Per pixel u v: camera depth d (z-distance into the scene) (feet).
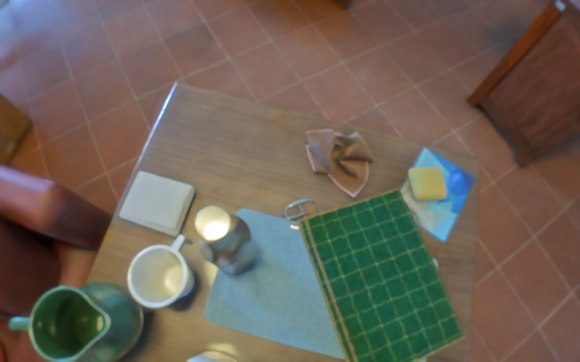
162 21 5.582
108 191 4.418
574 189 4.738
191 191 1.940
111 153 4.626
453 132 4.999
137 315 1.498
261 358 1.683
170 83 5.107
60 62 5.201
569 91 3.596
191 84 5.107
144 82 5.096
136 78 5.119
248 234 1.473
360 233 1.912
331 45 5.512
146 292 1.537
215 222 1.179
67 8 5.673
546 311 4.053
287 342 1.706
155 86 5.075
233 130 2.166
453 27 5.837
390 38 5.639
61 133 4.712
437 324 1.742
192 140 2.127
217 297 1.774
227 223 1.179
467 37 5.765
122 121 4.823
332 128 2.203
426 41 5.660
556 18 3.348
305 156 2.119
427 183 1.983
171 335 1.703
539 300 4.105
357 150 2.036
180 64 5.245
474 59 5.576
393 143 2.181
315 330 1.734
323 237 1.889
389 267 1.845
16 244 1.593
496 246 4.361
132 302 1.502
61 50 5.297
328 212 1.941
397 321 1.740
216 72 5.209
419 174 2.005
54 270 1.942
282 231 1.921
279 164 2.091
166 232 1.855
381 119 5.019
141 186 1.913
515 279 4.203
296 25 5.647
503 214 4.537
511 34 5.889
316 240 1.881
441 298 1.794
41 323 1.221
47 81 5.052
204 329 1.723
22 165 4.501
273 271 1.837
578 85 3.455
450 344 1.713
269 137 2.158
